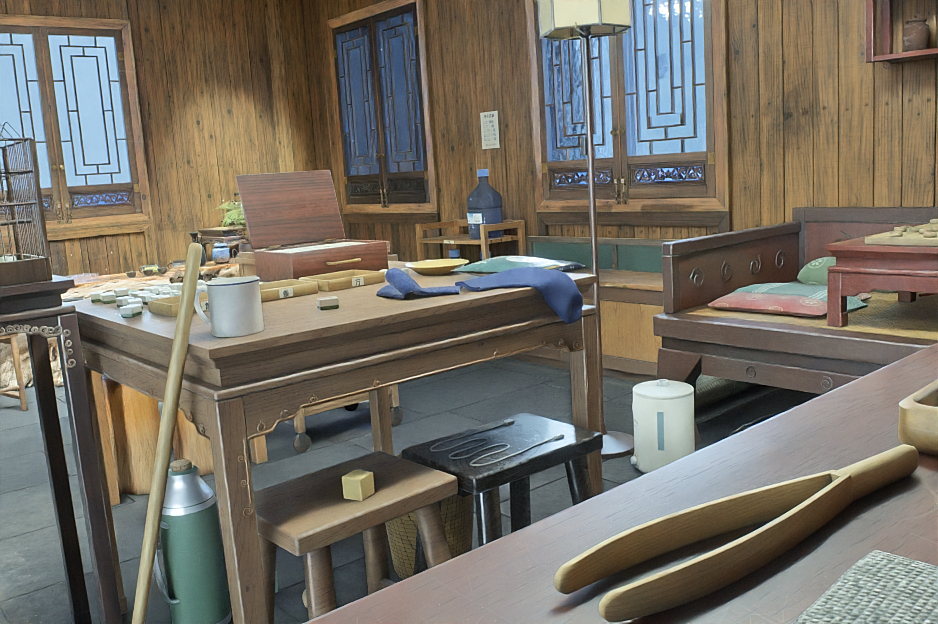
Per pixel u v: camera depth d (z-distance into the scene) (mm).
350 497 1442
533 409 3506
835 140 3364
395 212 5726
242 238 5580
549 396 3687
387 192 5758
